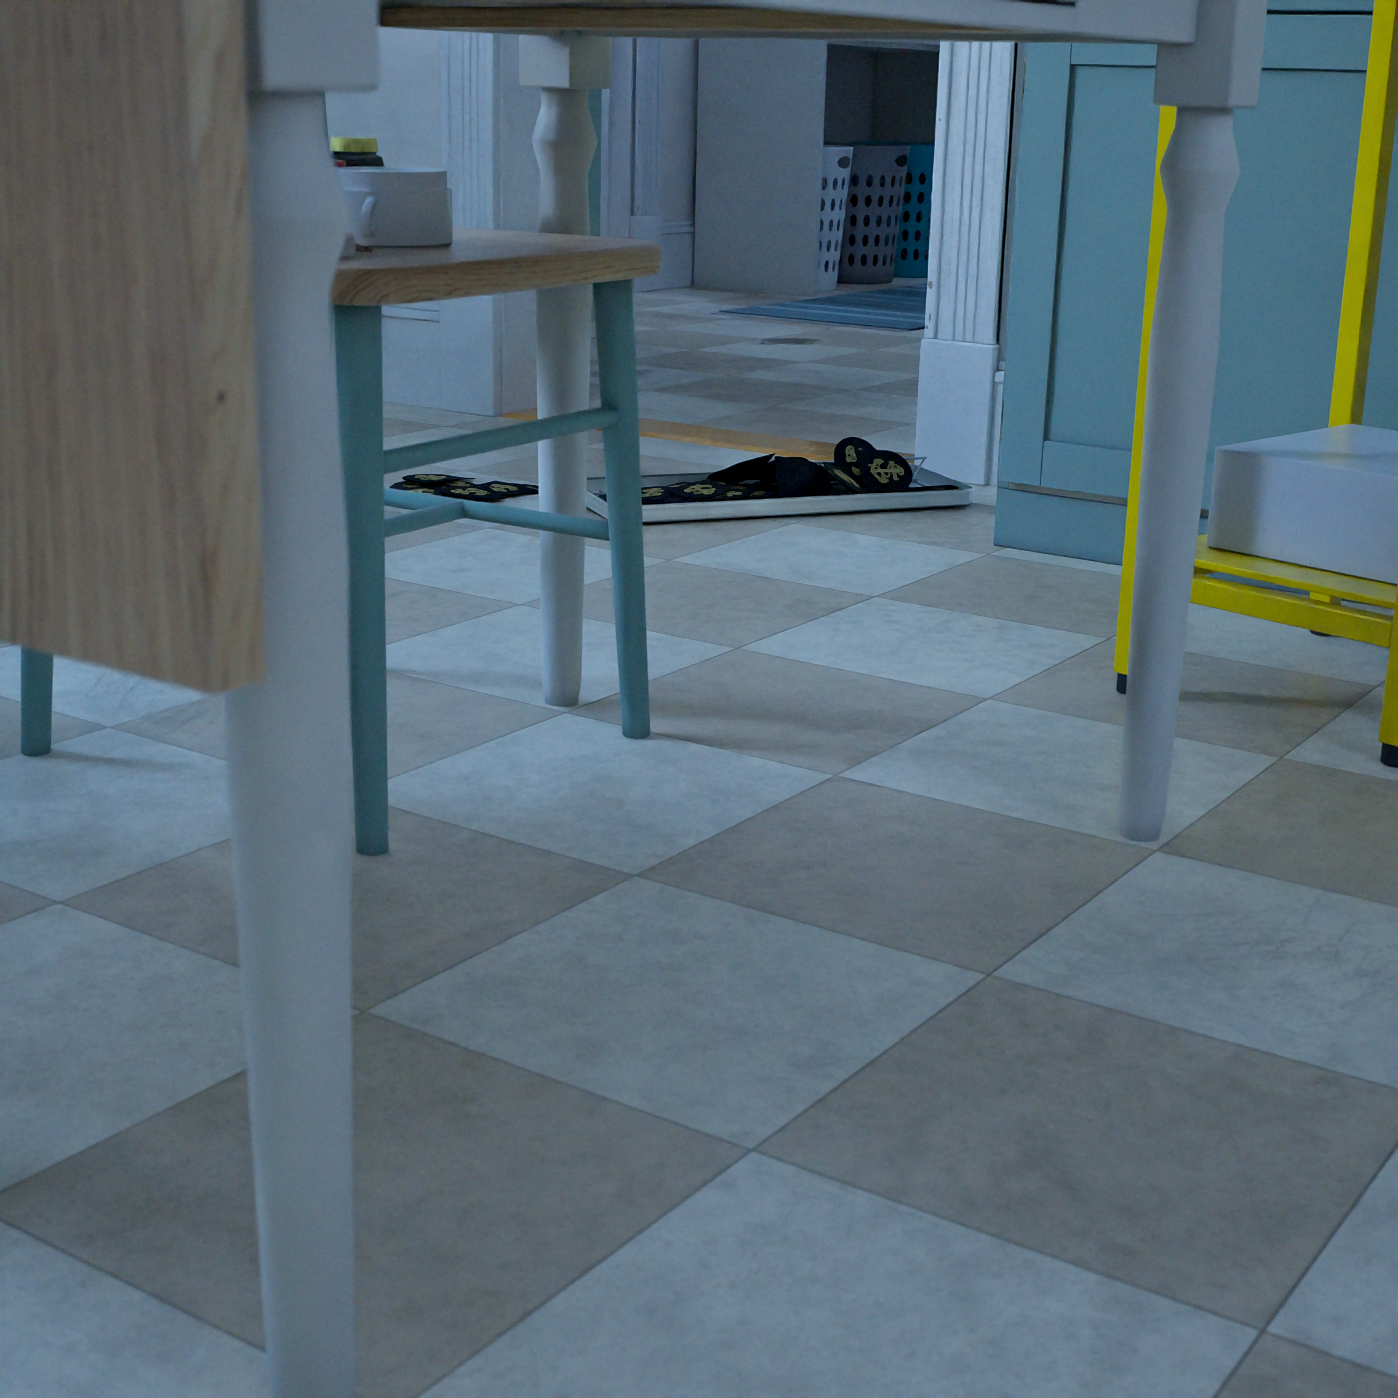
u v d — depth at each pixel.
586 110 1.824
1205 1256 1.064
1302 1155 1.169
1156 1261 1.059
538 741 1.870
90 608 0.708
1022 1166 1.150
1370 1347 0.989
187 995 1.336
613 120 5.822
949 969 1.406
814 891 1.537
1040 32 1.310
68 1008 1.313
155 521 0.679
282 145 0.737
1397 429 2.379
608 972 1.388
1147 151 2.473
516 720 1.930
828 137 6.684
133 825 1.635
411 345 3.743
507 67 3.518
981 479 3.138
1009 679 2.106
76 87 0.653
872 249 6.310
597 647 2.186
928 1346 0.982
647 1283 1.028
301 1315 0.876
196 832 1.624
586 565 2.556
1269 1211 1.109
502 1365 0.959
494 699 1.993
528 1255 1.050
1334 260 2.376
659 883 1.545
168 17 0.624
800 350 4.706
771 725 1.934
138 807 1.676
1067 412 2.609
